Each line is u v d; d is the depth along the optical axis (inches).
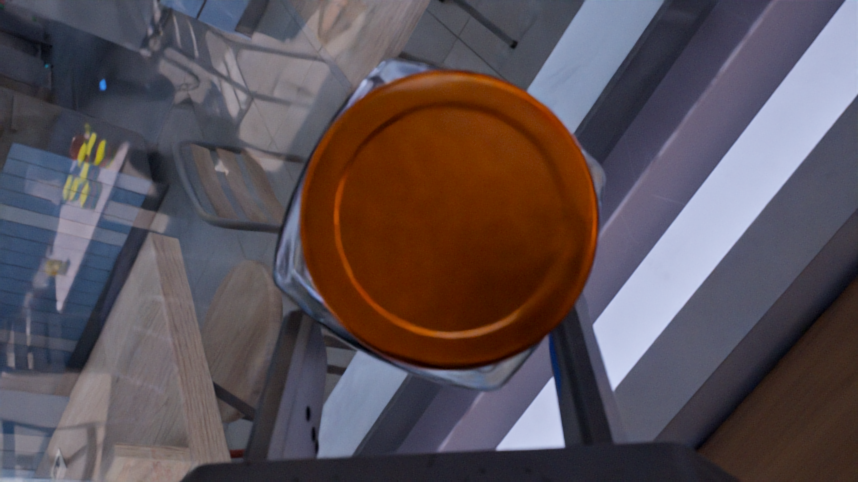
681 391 16.50
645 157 16.43
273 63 141.14
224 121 154.56
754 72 15.84
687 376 16.47
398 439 20.80
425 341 5.75
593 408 6.22
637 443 5.34
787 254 15.37
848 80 15.25
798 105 15.98
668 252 17.65
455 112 5.85
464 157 5.84
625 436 5.93
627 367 17.76
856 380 14.87
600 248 17.20
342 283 5.71
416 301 5.77
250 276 54.86
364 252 5.75
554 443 18.92
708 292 16.57
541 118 5.88
